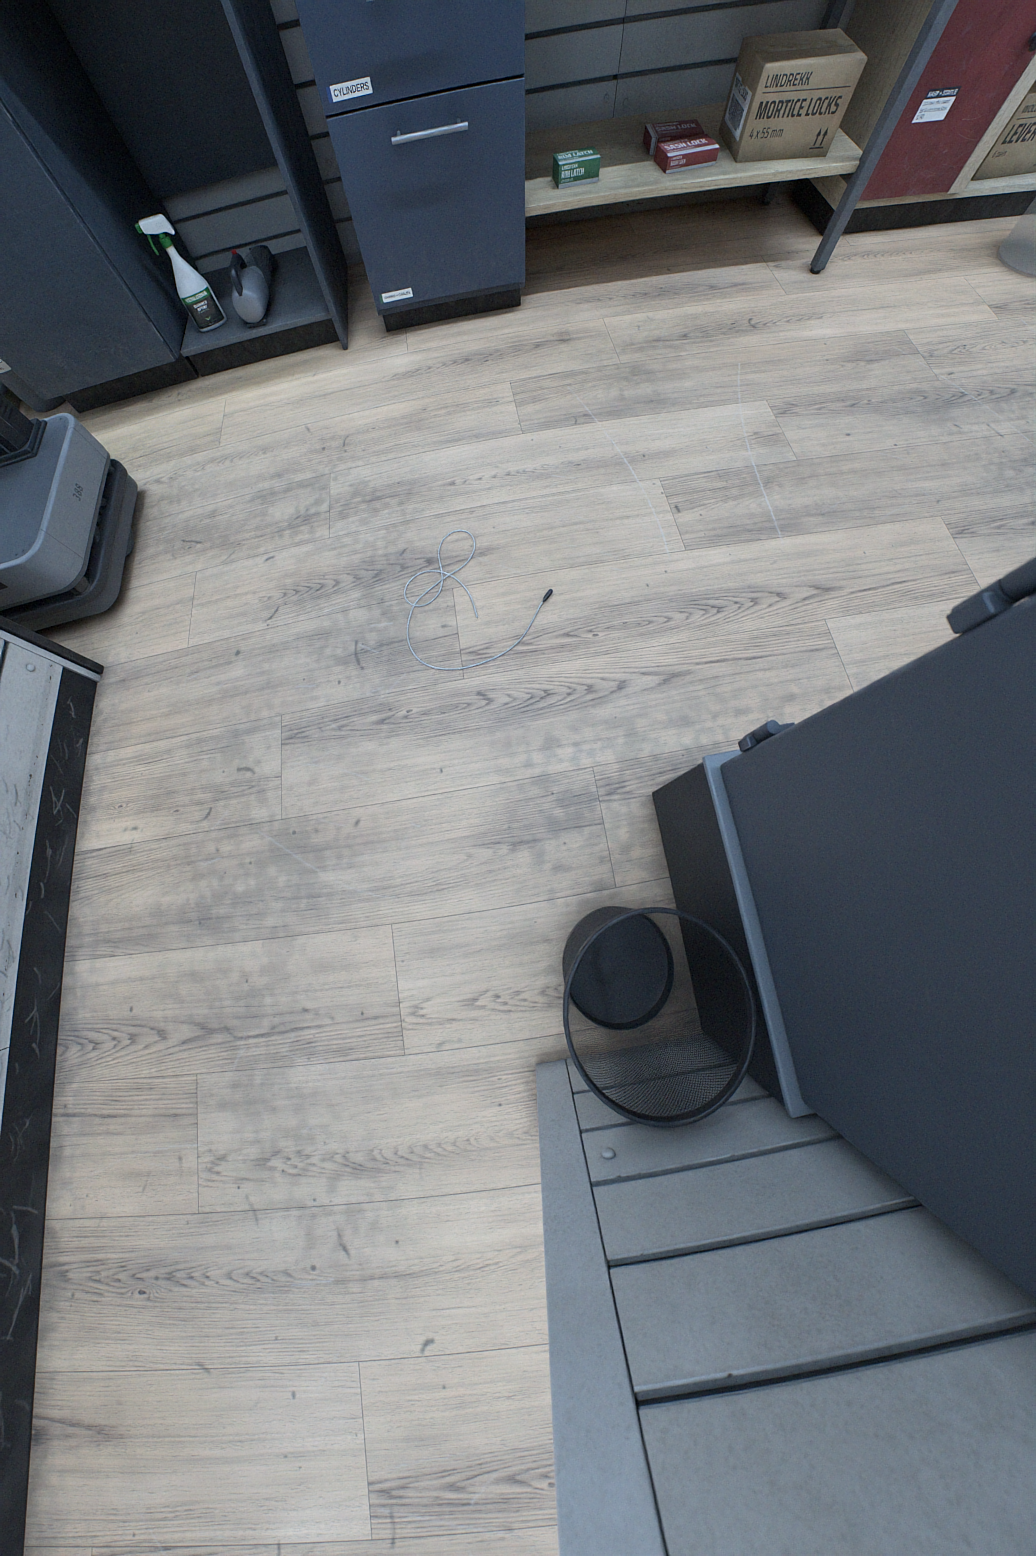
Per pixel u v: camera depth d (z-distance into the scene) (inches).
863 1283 10.90
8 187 33.21
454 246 44.06
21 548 34.00
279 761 37.05
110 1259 27.19
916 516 39.41
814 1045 16.55
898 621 36.45
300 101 43.61
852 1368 9.37
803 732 15.15
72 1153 29.30
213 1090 30.05
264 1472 23.34
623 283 52.53
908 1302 10.17
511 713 36.67
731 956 20.48
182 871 34.95
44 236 36.50
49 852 33.87
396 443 46.67
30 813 32.64
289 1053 30.50
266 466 47.45
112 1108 30.06
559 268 54.41
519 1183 27.21
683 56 44.41
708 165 42.95
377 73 32.05
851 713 12.70
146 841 35.93
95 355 46.34
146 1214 27.91
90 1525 22.93
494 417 46.69
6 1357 24.20
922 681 10.15
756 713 35.11
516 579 40.28
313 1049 30.49
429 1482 22.78
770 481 41.67
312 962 32.26
